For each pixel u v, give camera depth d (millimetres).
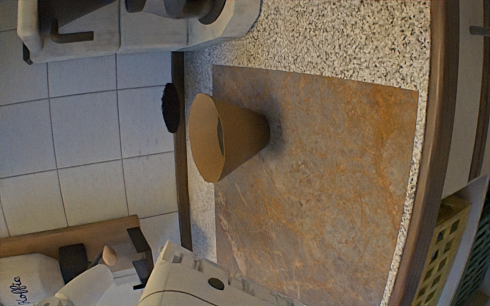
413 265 299
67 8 357
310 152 408
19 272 547
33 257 585
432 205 285
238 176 579
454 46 246
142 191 773
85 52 495
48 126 627
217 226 692
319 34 363
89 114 668
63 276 605
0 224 609
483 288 865
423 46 253
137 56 688
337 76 351
